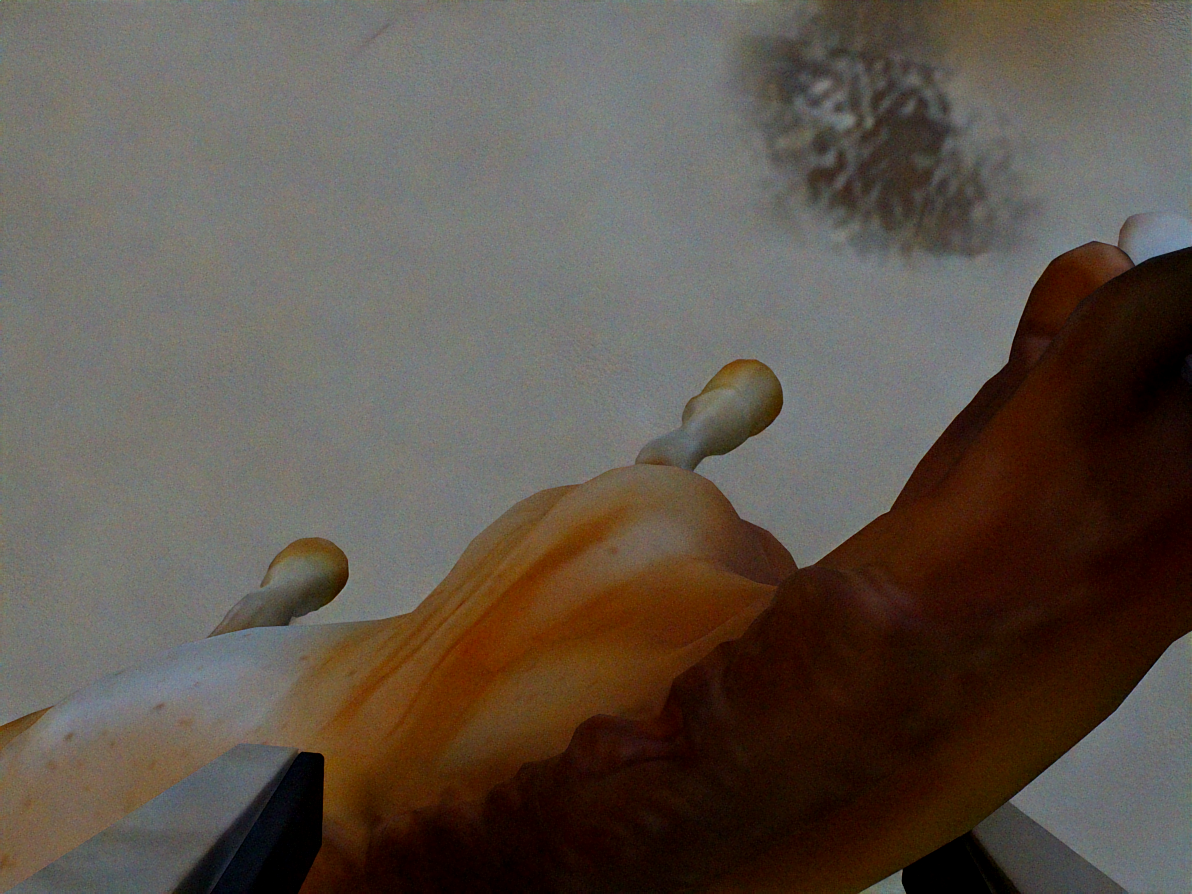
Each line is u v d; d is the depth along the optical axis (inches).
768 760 3.48
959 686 3.32
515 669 5.09
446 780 4.78
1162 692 11.63
